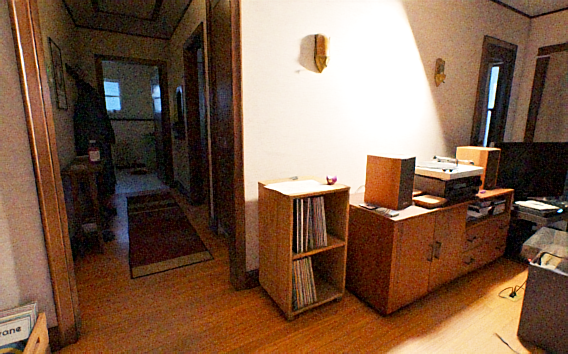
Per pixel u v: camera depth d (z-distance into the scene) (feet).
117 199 13.120
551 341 4.417
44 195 4.121
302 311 5.223
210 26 7.937
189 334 4.848
